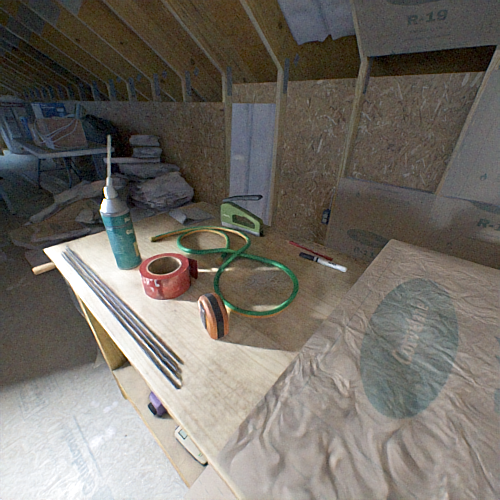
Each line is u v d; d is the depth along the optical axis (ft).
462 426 0.871
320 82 5.607
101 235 2.710
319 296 1.903
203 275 2.108
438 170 4.796
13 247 7.469
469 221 4.574
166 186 8.386
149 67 8.948
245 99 7.095
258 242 2.643
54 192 11.975
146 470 2.978
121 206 1.913
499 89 3.739
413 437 0.842
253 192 7.784
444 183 4.585
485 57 4.503
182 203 9.316
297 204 7.262
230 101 7.396
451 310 1.386
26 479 2.885
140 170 9.133
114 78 11.521
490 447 0.818
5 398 3.667
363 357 1.106
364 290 1.518
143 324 1.624
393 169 5.294
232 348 1.477
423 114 4.632
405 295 1.494
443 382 1.017
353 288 1.525
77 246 2.491
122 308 1.748
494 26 3.350
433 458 0.790
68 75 13.187
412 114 4.739
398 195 5.181
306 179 6.760
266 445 0.809
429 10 3.489
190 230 2.762
